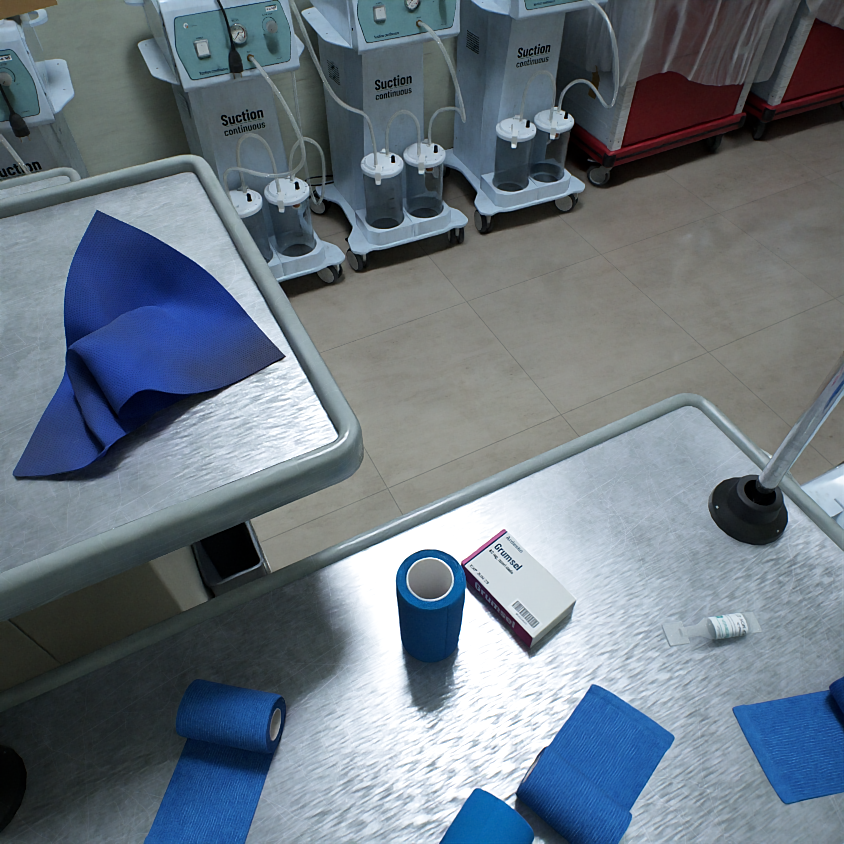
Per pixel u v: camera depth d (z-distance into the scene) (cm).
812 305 242.7
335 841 45.1
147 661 52.7
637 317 239.1
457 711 50.3
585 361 225.5
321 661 52.7
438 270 256.1
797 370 222.5
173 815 46.0
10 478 42.0
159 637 53.7
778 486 62.8
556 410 212.0
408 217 248.6
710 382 219.3
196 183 63.0
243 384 46.9
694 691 51.1
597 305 243.2
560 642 53.6
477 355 227.5
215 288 50.8
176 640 53.8
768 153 308.6
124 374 42.5
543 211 280.3
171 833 45.3
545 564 57.9
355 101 224.2
